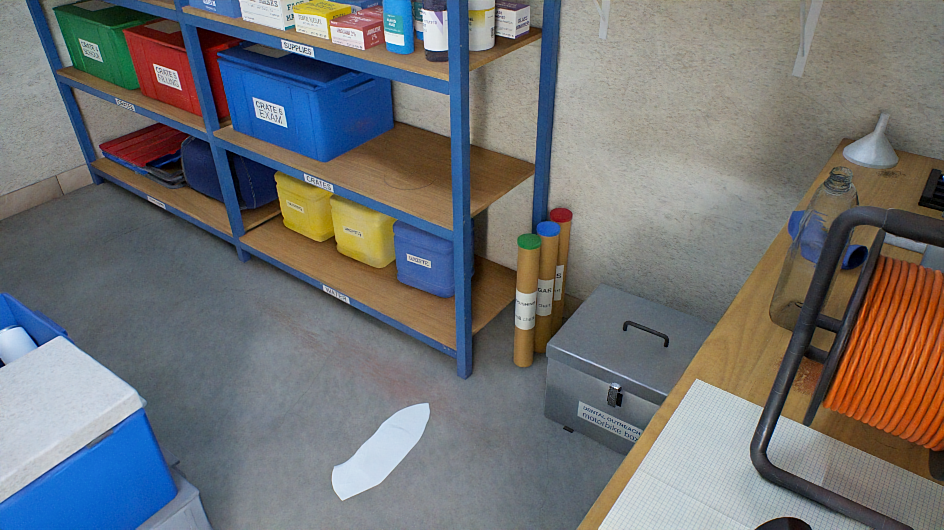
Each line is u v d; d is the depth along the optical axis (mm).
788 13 1508
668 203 1922
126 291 2528
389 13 1663
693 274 1984
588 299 1996
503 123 2146
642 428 1789
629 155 1924
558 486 1804
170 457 1584
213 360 2217
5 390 1324
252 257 2704
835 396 721
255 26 1932
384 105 2276
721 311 1986
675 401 883
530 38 1817
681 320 1913
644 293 2127
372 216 2293
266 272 2619
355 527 1709
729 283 1925
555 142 2059
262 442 1935
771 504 754
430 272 2239
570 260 2249
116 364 2205
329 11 1794
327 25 1798
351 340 2291
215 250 2748
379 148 2228
